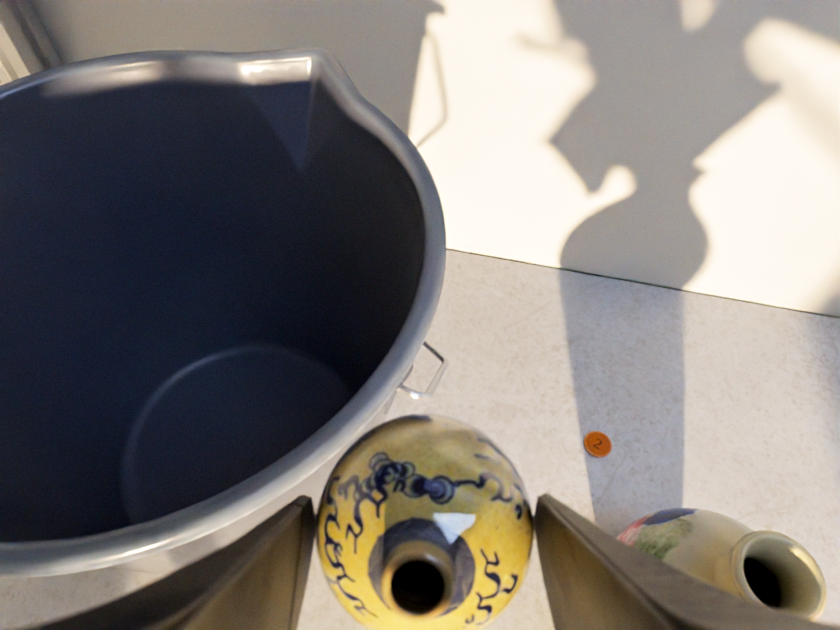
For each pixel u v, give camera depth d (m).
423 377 0.557
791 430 0.539
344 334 0.504
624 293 0.622
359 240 0.415
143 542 0.204
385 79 0.492
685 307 0.614
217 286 0.508
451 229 0.622
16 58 0.501
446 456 0.130
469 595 0.124
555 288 0.622
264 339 0.556
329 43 0.475
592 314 0.605
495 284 0.622
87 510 0.416
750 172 0.494
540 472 0.508
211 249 0.480
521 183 0.553
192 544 0.262
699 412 0.546
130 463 0.494
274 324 0.543
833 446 0.532
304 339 0.545
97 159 0.394
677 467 0.515
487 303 0.608
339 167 0.387
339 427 0.230
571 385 0.557
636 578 0.086
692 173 0.507
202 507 0.211
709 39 0.414
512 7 0.423
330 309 0.499
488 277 0.627
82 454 0.448
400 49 0.467
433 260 0.280
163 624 0.069
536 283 0.625
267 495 0.217
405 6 0.438
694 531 0.342
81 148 0.384
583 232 0.588
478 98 0.489
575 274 0.634
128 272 0.460
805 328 0.604
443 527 0.122
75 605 0.438
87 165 0.393
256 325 0.545
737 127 0.464
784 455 0.525
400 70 0.482
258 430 0.515
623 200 0.545
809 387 0.565
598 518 0.488
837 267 0.559
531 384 0.557
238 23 0.477
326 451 0.226
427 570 0.166
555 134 0.502
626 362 0.574
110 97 0.372
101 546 0.203
